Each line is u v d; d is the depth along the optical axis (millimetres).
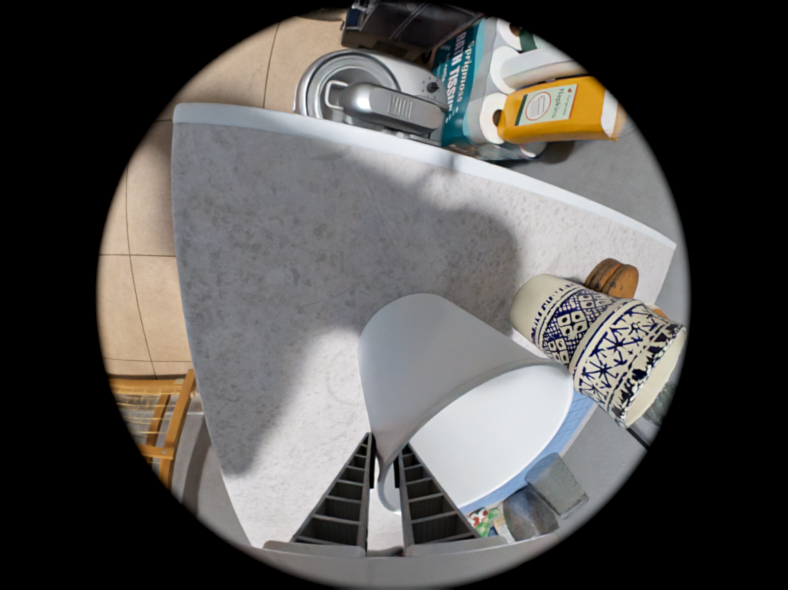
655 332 129
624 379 132
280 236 144
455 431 191
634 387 125
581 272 247
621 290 242
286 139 125
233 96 575
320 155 134
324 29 569
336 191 144
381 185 151
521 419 167
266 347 169
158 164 574
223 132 114
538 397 156
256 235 139
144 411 674
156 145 552
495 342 124
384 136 139
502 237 195
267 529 260
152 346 754
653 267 303
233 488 214
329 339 182
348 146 136
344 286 169
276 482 228
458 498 151
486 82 510
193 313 144
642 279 302
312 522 70
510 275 214
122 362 731
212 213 127
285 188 135
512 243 201
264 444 203
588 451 498
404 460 107
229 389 172
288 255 150
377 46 582
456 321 145
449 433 190
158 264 673
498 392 186
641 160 407
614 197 472
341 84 482
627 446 420
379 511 315
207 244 132
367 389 149
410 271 181
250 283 149
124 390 696
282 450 212
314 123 125
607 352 144
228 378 168
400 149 145
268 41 540
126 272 644
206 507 550
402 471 96
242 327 158
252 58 548
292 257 151
